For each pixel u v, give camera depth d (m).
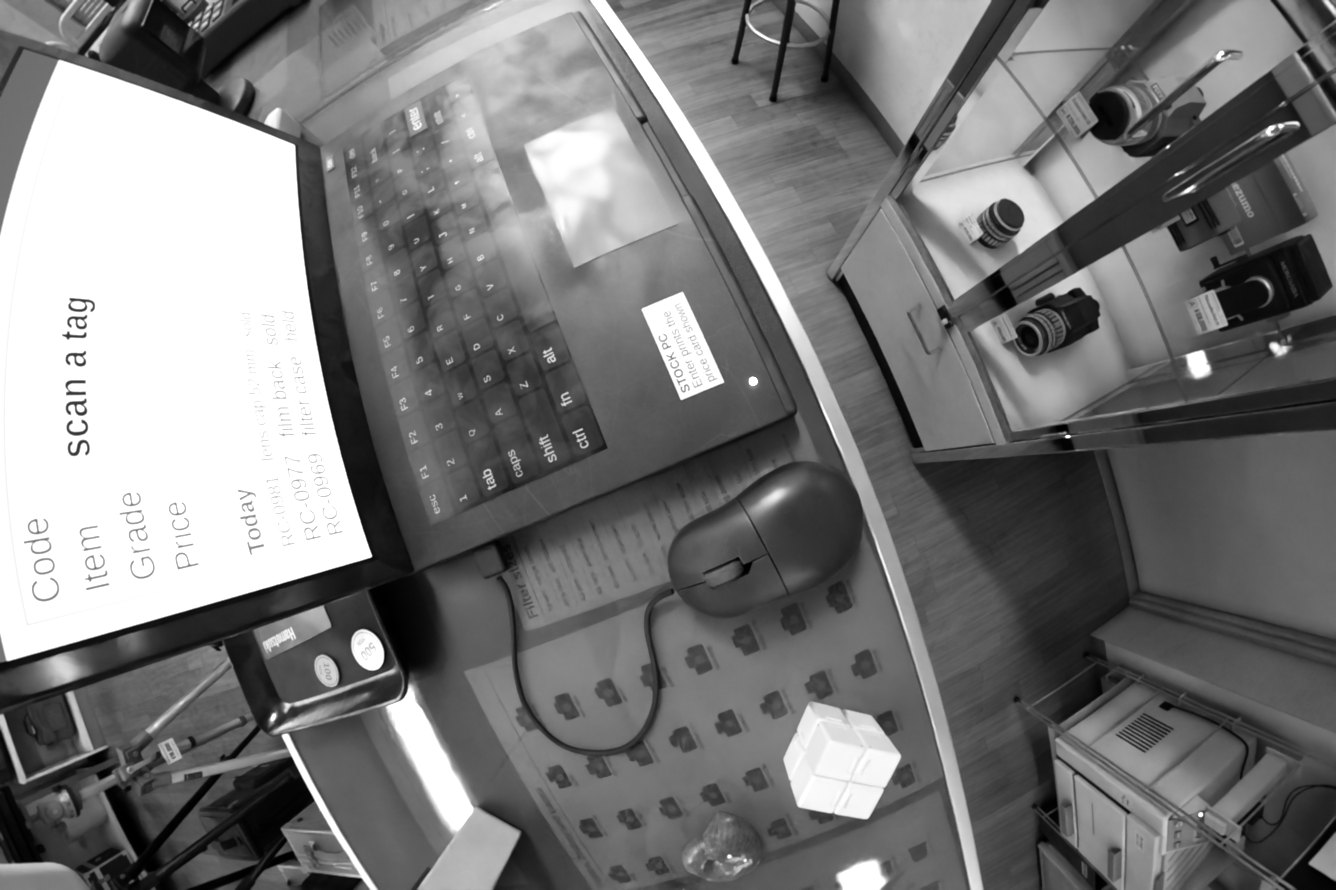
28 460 0.071
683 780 0.210
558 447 0.203
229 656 0.218
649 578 0.216
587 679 0.217
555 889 0.215
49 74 0.069
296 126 0.244
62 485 0.081
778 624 0.209
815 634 0.207
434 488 0.209
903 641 0.202
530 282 0.207
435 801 0.224
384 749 0.228
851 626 0.205
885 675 0.202
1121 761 0.630
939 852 0.192
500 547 0.213
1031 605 1.020
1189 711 0.589
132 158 0.112
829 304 1.109
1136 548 0.957
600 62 0.210
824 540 0.174
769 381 0.195
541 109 0.212
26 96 0.062
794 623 0.208
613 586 0.218
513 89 0.215
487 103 0.216
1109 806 0.596
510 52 0.217
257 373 0.162
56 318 0.084
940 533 1.060
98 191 0.099
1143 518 0.910
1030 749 0.995
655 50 1.189
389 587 0.230
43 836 0.893
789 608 0.209
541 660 0.220
